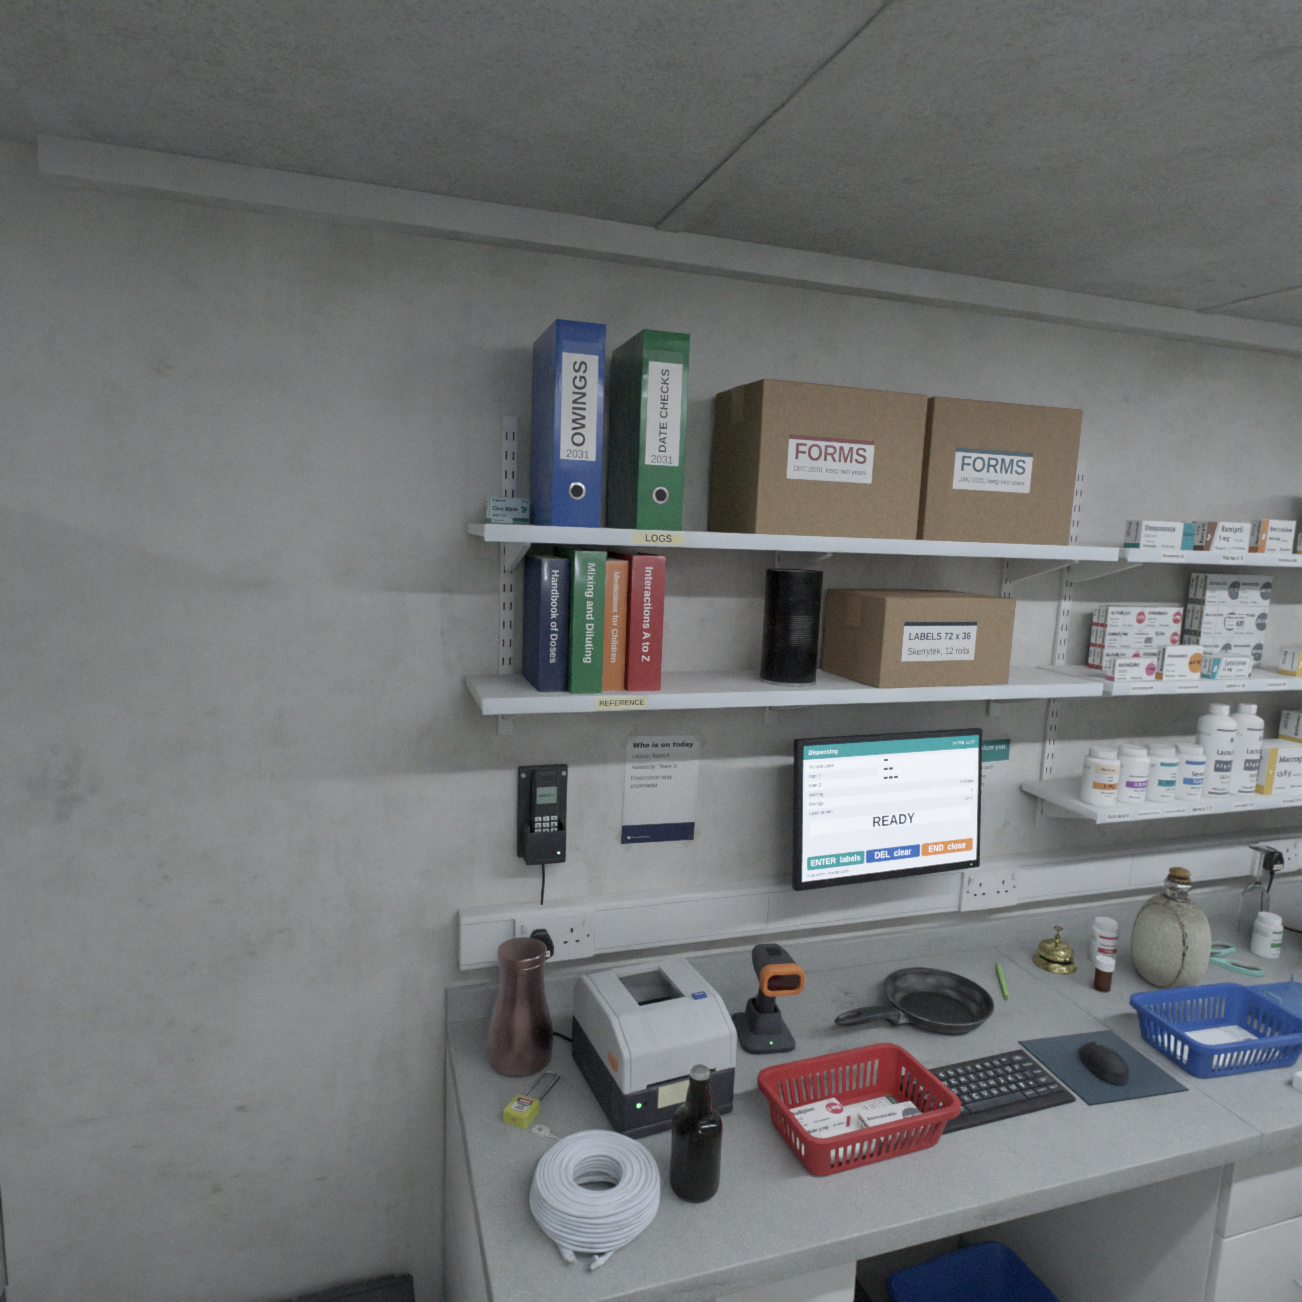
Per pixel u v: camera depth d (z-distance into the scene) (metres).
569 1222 1.092
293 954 1.505
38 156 1.188
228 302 1.327
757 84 0.978
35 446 1.278
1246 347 1.945
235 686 1.412
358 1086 1.577
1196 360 1.926
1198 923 1.772
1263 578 1.973
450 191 1.339
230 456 1.360
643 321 1.530
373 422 1.417
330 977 1.531
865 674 1.575
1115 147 1.098
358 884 1.522
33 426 1.273
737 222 1.424
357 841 1.510
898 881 1.830
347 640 1.455
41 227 1.241
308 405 1.383
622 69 0.957
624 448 1.427
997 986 1.799
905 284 1.623
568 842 1.633
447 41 0.915
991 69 0.927
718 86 0.986
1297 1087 1.496
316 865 1.495
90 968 1.407
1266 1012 1.693
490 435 1.478
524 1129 1.322
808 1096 1.391
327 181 1.300
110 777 1.374
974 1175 1.264
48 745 1.341
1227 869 2.137
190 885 1.436
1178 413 1.933
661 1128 1.320
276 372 1.362
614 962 1.701
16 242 1.234
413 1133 1.623
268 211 1.313
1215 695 2.098
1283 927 2.126
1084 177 1.192
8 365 1.253
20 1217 1.431
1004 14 0.828
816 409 1.423
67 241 1.253
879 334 1.676
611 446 1.510
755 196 1.309
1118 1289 1.649
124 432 1.310
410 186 1.325
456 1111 1.428
